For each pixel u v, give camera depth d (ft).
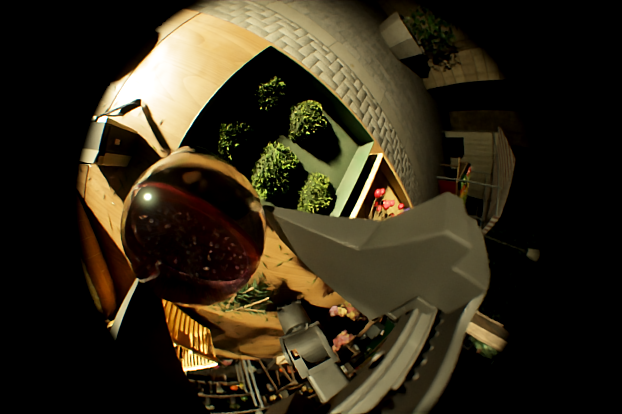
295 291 0.769
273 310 0.724
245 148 0.430
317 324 0.603
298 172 0.590
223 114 0.372
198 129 0.313
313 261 0.179
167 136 0.283
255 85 0.345
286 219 0.171
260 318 0.689
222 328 0.561
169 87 0.207
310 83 0.442
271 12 1.221
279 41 1.891
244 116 0.415
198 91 0.289
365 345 15.572
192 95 0.282
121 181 0.189
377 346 14.131
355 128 0.619
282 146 0.513
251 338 0.694
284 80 0.434
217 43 0.219
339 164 0.687
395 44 3.153
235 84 0.326
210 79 0.293
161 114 0.235
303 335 0.487
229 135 0.362
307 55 2.394
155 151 0.268
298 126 0.486
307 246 0.167
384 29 2.647
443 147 11.231
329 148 0.635
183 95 0.260
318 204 0.606
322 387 0.255
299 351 0.399
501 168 5.199
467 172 7.622
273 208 0.210
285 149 0.508
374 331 5.395
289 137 0.528
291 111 0.471
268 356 0.858
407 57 3.697
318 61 2.612
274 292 0.693
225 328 0.572
